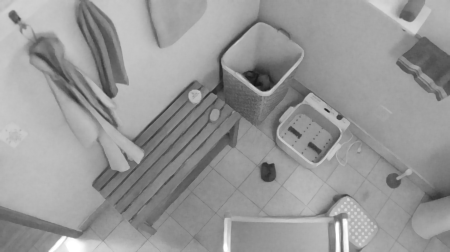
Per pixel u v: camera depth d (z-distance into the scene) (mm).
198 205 2237
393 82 1765
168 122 1934
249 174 2307
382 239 2153
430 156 1965
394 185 2233
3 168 1184
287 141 2350
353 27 1687
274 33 2092
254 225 1353
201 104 1971
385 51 1648
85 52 1171
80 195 1837
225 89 2281
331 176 2300
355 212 2013
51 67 951
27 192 1406
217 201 2246
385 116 2013
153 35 1436
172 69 1767
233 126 2023
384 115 2013
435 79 1430
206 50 1932
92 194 1953
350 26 1696
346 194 2097
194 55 1857
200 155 1870
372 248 2134
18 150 1197
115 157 1532
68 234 2003
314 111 2323
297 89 2504
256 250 1320
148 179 1825
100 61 1186
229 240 1240
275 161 2337
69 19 1011
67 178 1614
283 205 2236
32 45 887
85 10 946
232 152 2358
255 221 1355
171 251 2138
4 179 1225
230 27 1977
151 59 1548
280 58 2241
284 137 2360
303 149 2331
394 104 1884
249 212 2222
